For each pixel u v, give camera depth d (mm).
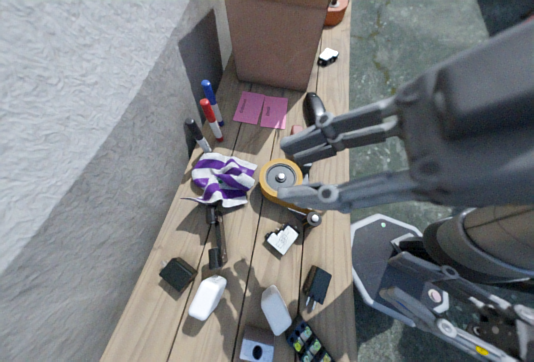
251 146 449
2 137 176
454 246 231
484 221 189
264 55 458
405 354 931
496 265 196
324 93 529
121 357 289
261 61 474
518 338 198
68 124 216
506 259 185
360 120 129
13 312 207
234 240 356
